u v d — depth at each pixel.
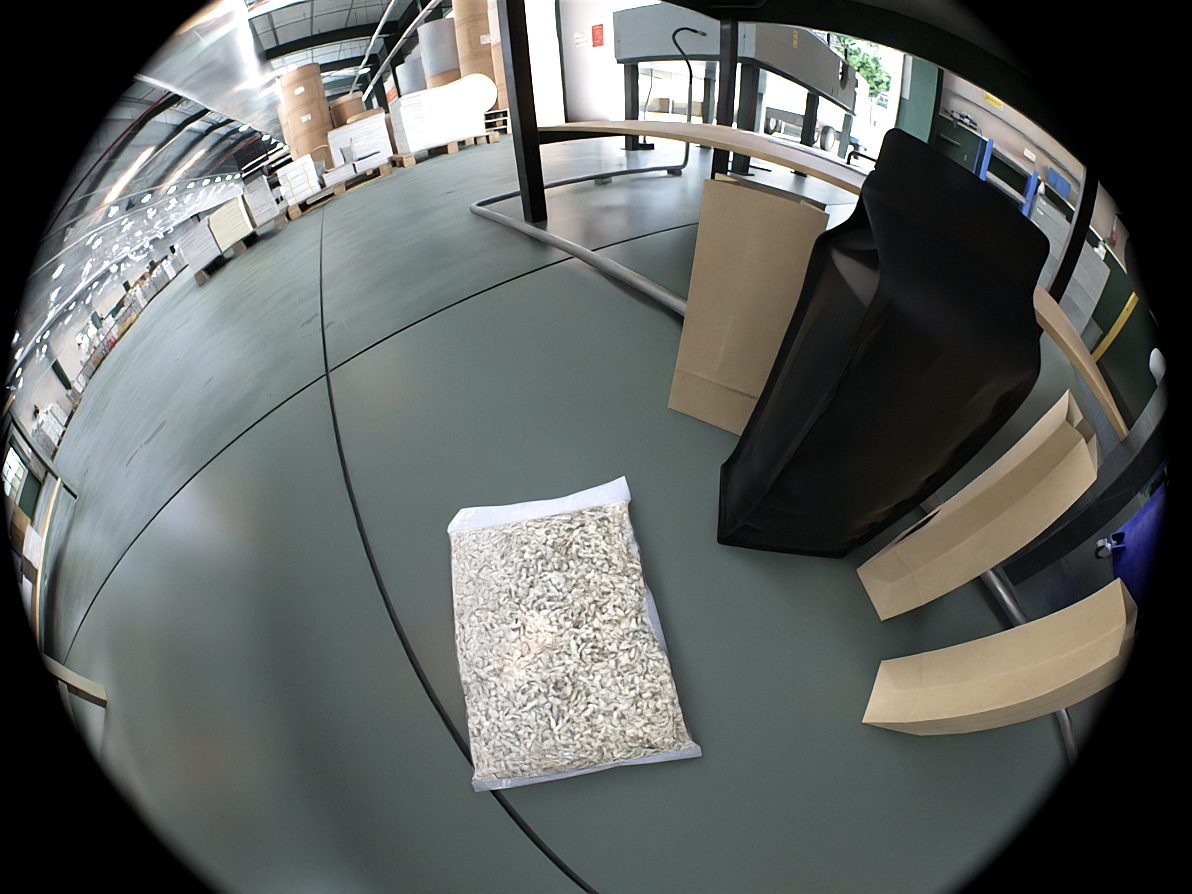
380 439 0.412
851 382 0.141
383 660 0.256
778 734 0.204
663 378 0.448
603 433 0.399
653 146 1.822
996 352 0.088
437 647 0.267
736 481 0.288
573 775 0.201
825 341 0.149
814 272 0.171
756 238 0.225
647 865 0.141
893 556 0.230
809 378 0.166
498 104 3.958
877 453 0.162
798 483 0.211
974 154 0.920
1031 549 0.181
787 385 0.195
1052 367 0.516
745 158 1.292
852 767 0.165
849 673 0.223
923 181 0.076
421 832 0.155
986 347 0.090
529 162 0.698
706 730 0.216
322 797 0.156
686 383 0.374
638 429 0.400
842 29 0.297
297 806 0.138
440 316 0.574
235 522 0.339
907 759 0.147
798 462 0.199
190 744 0.125
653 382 0.444
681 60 1.039
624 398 0.430
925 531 0.192
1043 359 0.539
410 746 0.209
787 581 0.286
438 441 0.405
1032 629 0.067
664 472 0.365
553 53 2.961
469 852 0.148
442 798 0.181
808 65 0.880
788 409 0.192
